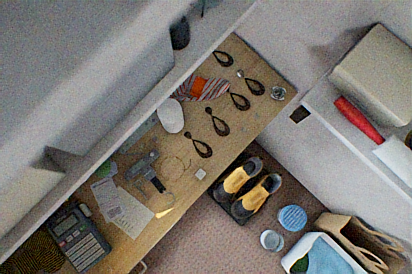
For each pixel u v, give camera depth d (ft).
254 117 2.894
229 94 2.920
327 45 2.172
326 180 4.266
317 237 4.944
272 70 2.942
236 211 4.958
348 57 1.695
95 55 0.328
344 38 2.004
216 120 2.896
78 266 2.620
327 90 1.877
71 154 1.441
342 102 1.758
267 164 5.332
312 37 2.225
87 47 0.328
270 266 5.169
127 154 2.859
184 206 2.819
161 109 2.466
